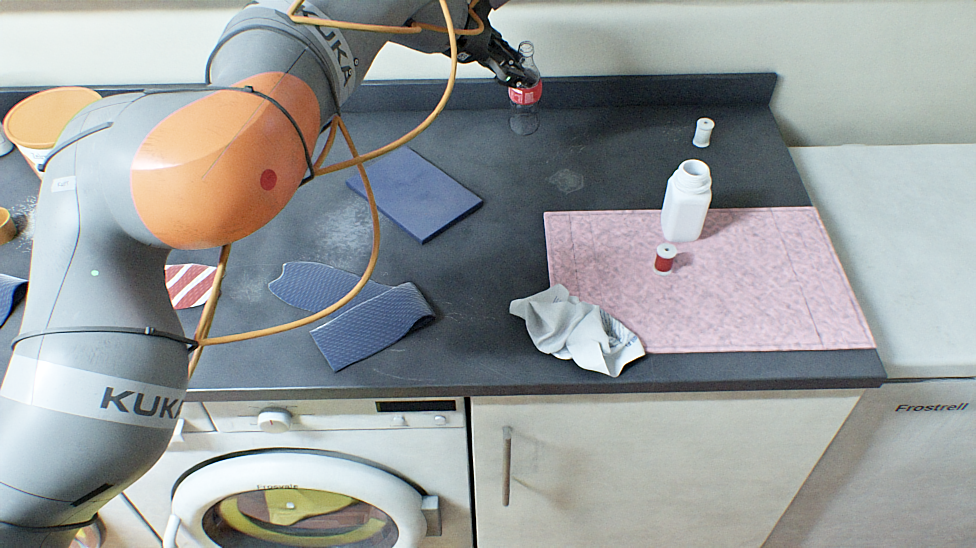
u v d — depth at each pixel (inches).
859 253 48.30
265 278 44.75
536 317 41.57
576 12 50.44
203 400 40.29
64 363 22.66
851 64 53.82
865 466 52.55
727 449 46.96
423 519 52.54
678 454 47.33
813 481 54.13
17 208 48.94
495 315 42.74
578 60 53.18
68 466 22.51
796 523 59.55
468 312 42.90
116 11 49.80
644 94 54.66
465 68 53.50
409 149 51.81
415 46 38.58
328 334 41.65
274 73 26.72
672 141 52.80
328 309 28.07
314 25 29.66
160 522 55.28
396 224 47.57
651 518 54.40
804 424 44.85
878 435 49.33
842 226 49.91
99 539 55.46
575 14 50.55
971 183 52.56
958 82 55.12
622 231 46.80
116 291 24.30
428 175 50.01
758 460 48.11
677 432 45.28
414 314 41.69
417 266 45.26
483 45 40.58
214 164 23.61
